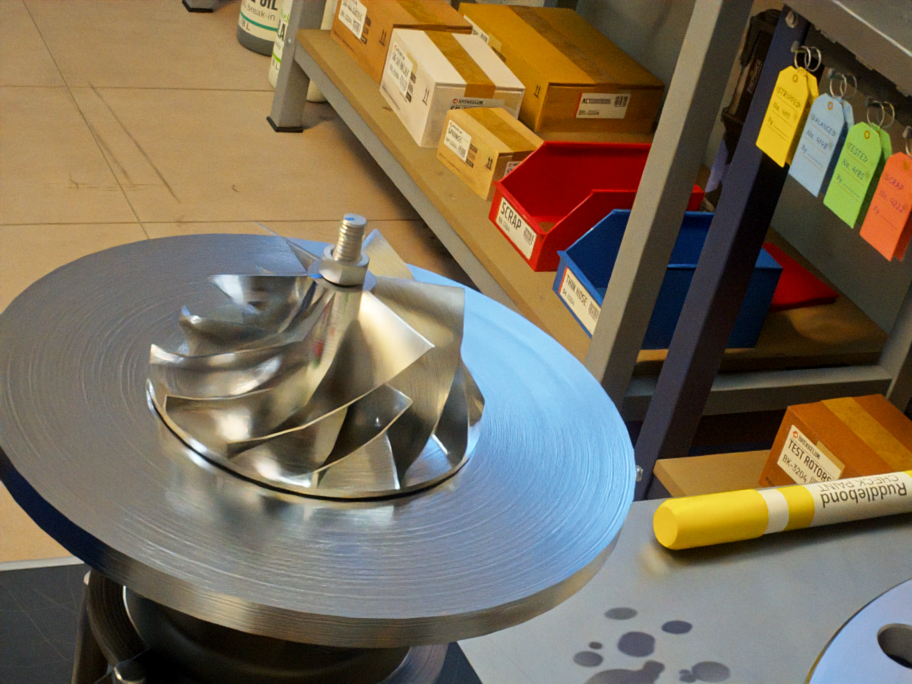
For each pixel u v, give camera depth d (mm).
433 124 2529
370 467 356
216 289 411
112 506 330
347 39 2799
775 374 2231
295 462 351
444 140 2499
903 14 1610
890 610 553
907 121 1555
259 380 364
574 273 2175
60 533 326
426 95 2519
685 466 1951
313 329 362
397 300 368
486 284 2306
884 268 2432
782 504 594
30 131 2737
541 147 2354
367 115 2613
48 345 373
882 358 2321
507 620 337
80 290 395
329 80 2751
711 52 1835
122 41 3144
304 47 2827
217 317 393
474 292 440
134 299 398
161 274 411
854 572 595
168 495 337
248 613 317
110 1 3304
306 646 381
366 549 337
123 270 408
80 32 3137
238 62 3181
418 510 353
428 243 2721
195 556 323
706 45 1829
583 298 2170
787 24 1703
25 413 349
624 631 537
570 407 402
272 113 2966
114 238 2500
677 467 1945
